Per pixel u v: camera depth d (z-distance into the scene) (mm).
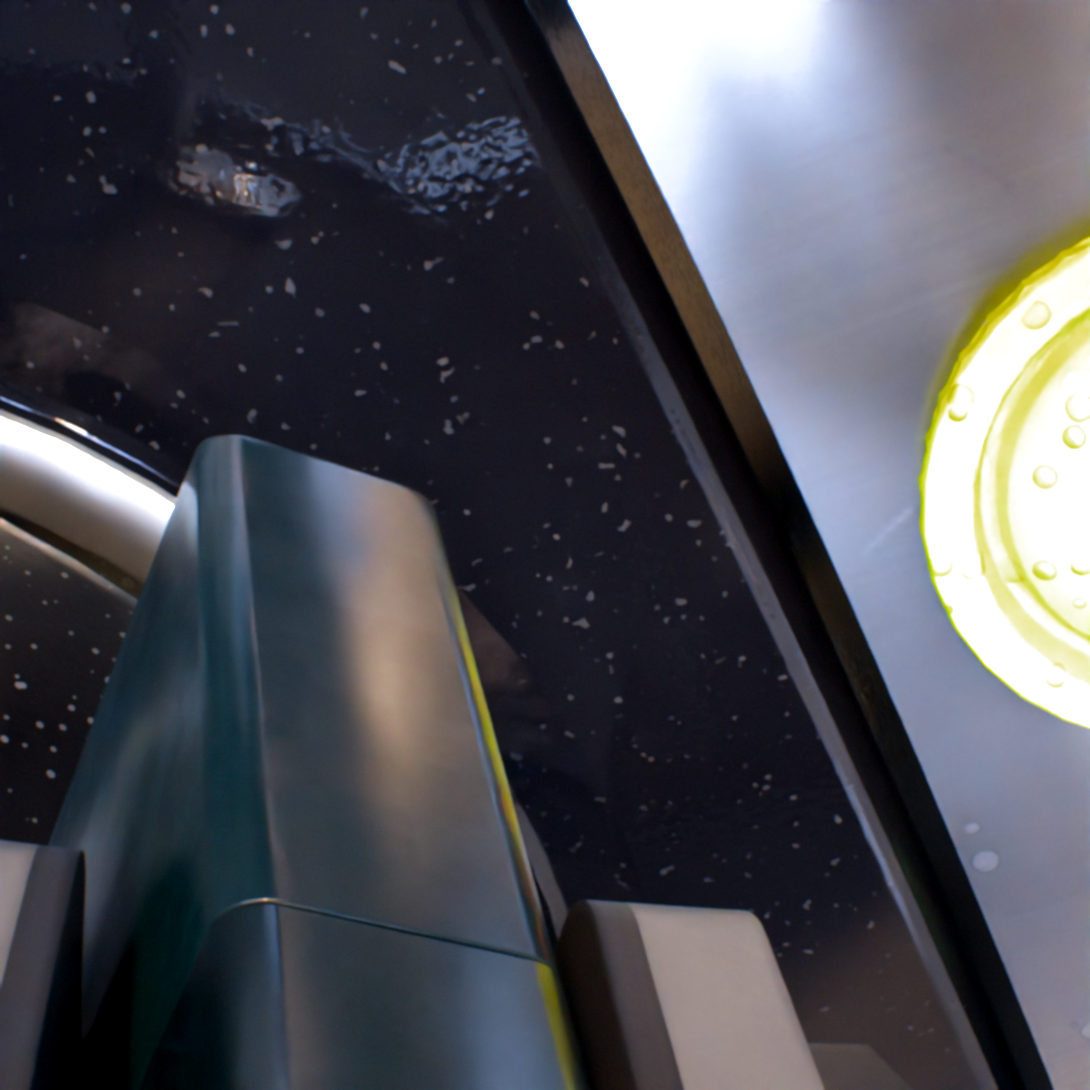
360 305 215
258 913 51
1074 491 197
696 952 60
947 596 206
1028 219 187
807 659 235
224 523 72
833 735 241
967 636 208
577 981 62
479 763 64
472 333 215
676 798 250
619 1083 54
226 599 67
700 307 232
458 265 211
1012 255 189
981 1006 270
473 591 236
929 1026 269
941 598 206
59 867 57
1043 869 236
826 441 205
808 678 237
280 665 63
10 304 222
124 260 216
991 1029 272
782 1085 53
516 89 198
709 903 260
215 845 54
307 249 212
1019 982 248
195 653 66
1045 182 184
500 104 199
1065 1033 253
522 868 59
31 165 211
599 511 226
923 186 187
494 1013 51
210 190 210
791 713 239
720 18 180
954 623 208
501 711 246
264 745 59
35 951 53
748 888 258
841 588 262
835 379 201
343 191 207
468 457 225
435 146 203
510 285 211
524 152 202
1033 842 233
